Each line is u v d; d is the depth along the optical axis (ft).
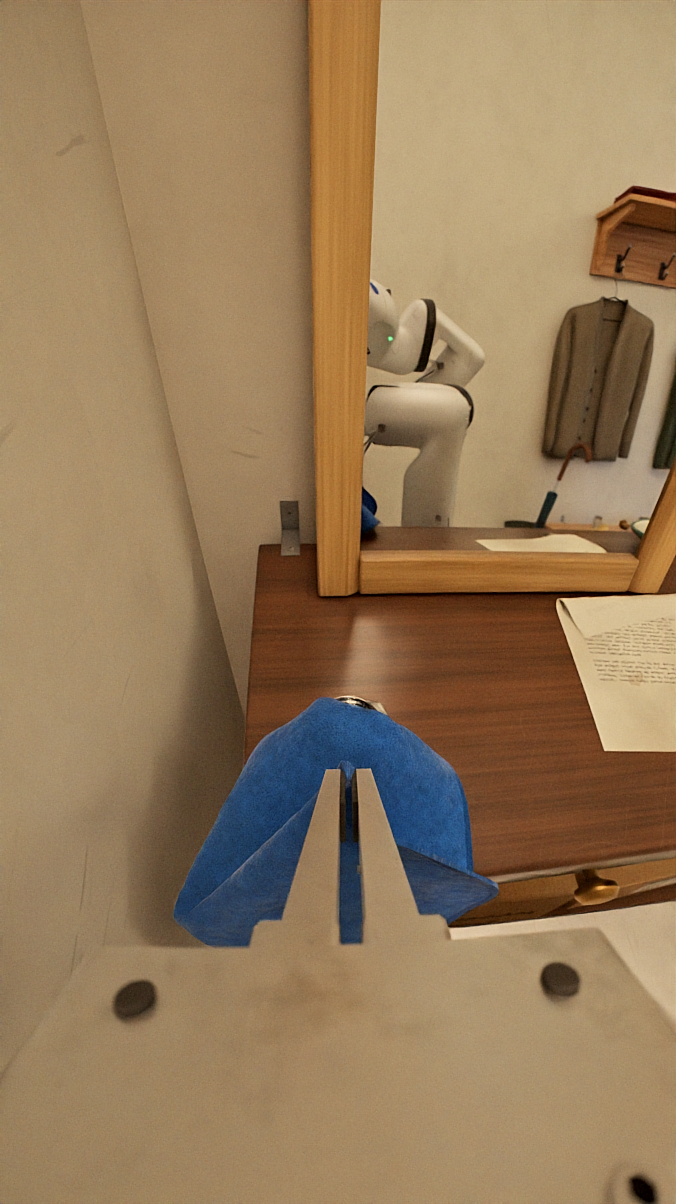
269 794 0.876
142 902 0.908
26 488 0.575
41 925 0.564
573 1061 0.183
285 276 1.003
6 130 0.490
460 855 0.917
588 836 0.980
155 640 1.087
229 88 0.747
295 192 0.883
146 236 0.907
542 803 1.021
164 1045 0.190
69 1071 0.175
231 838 0.865
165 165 0.821
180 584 1.314
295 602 1.348
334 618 1.320
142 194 0.851
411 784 0.892
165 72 0.718
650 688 1.252
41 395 0.604
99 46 0.679
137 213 0.874
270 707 1.121
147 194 0.852
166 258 0.944
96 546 0.784
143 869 0.929
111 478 0.846
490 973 0.234
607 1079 0.174
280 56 0.722
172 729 1.190
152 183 0.840
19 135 0.516
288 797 0.870
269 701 1.132
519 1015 0.208
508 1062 0.184
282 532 1.542
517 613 1.394
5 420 0.527
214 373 1.150
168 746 1.149
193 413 1.223
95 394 0.772
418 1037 0.197
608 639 1.356
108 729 0.812
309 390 1.216
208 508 1.460
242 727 2.327
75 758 0.688
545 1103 0.166
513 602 1.423
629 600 1.436
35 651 0.594
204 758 1.515
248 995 0.220
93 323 0.754
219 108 0.767
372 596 1.388
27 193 0.543
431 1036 0.198
